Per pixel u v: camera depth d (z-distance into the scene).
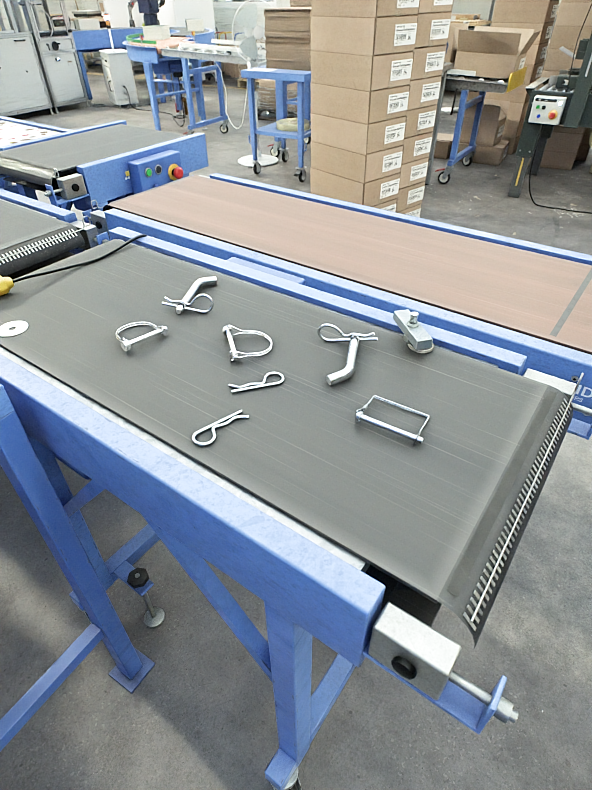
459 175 4.378
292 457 0.602
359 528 0.521
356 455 0.603
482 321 0.965
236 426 0.646
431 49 2.757
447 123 6.034
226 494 0.554
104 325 0.846
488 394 0.689
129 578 1.176
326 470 0.585
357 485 0.566
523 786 1.038
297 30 3.733
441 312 0.973
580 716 1.136
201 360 0.762
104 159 1.629
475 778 1.050
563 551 1.466
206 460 0.600
